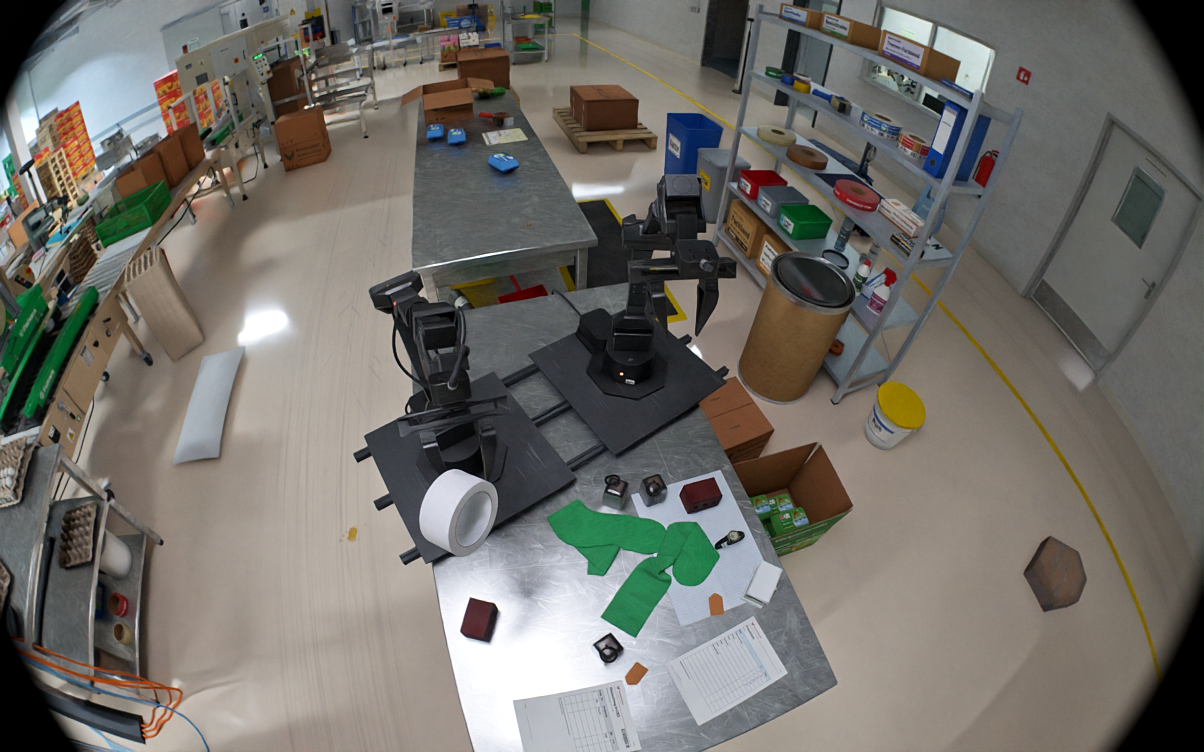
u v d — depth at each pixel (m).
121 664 0.907
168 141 2.610
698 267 0.544
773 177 2.827
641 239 0.851
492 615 0.806
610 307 1.462
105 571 1.123
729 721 0.697
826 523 1.562
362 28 11.322
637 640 0.816
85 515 1.071
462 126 2.705
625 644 0.810
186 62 3.035
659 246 0.907
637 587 0.890
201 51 3.050
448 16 11.939
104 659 0.819
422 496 0.977
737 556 0.940
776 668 0.766
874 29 1.565
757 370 2.264
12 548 0.587
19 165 2.876
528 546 0.944
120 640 0.987
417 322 0.630
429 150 2.433
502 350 1.321
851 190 1.974
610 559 0.923
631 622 0.839
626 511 1.011
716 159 3.138
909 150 1.542
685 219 0.595
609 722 0.700
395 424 1.100
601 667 0.776
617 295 1.503
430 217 1.903
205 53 3.093
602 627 0.833
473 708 0.702
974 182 1.514
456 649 0.780
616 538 0.952
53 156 3.685
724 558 0.937
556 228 1.854
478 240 1.782
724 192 2.944
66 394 1.322
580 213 1.942
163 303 2.059
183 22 8.192
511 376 1.232
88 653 0.724
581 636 0.818
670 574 0.913
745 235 2.898
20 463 0.762
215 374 2.123
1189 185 1.152
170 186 2.672
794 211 2.520
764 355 2.180
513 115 2.847
